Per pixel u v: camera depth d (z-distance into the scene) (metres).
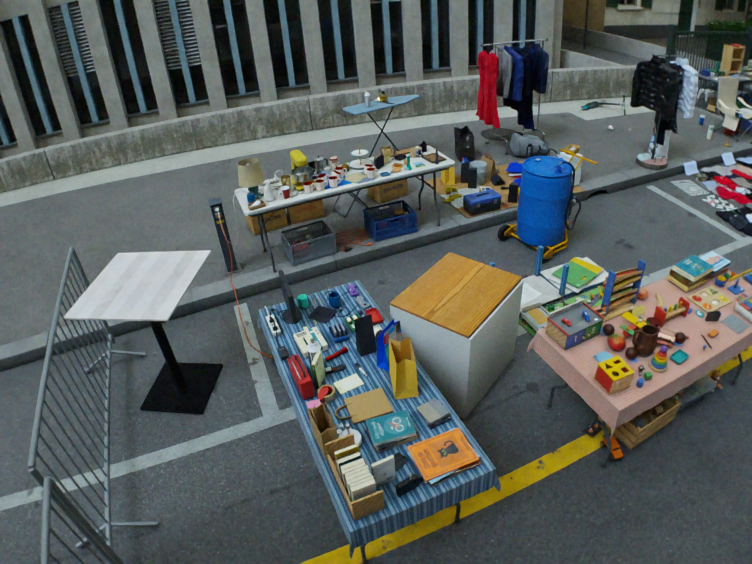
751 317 2.987
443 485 2.313
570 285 4.623
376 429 2.538
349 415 2.711
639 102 6.342
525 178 4.875
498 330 3.468
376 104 6.624
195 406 3.784
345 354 3.108
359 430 2.622
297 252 5.180
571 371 2.902
